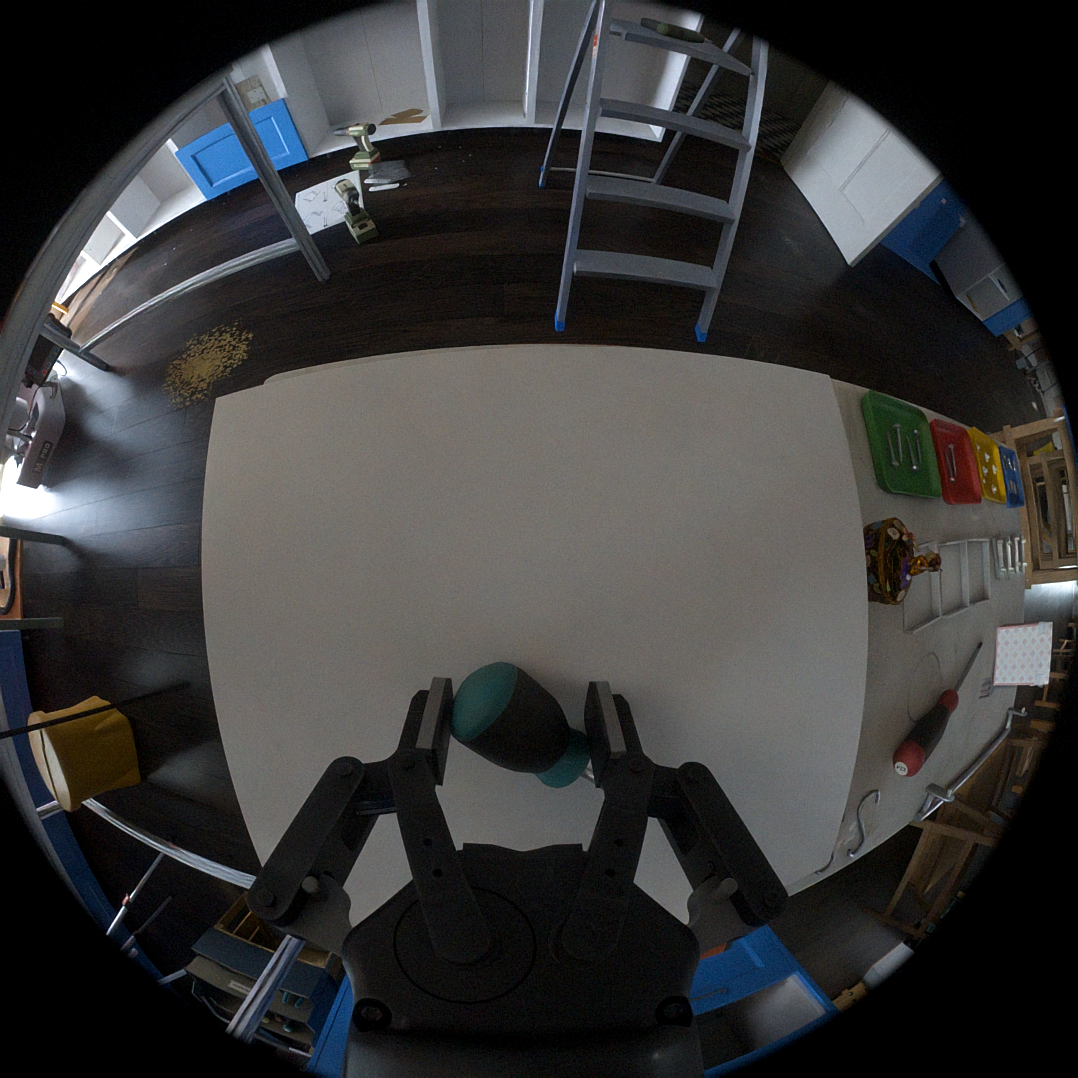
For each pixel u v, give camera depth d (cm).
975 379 112.7
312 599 15.8
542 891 7.0
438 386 16.8
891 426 21.3
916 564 15.8
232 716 15.2
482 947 5.1
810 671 16.2
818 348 104.3
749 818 15.5
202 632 90.4
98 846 75.6
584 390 17.0
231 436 16.3
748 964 51.0
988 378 115.0
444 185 105.6
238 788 14.8
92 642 87.4
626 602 16.2
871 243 90.0
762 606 16.4
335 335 98.8
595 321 101.2
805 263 108.8
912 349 108.8
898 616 20.3
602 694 13.7
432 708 12.8
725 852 7.4
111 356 96.9
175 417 95.4
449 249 102.4
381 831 15.0
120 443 94.0
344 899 6.8
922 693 19.9
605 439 16.8
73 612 87.7
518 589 16.1
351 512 16.2
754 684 16.1
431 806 8.8
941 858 70.3
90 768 58.8
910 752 17.1
